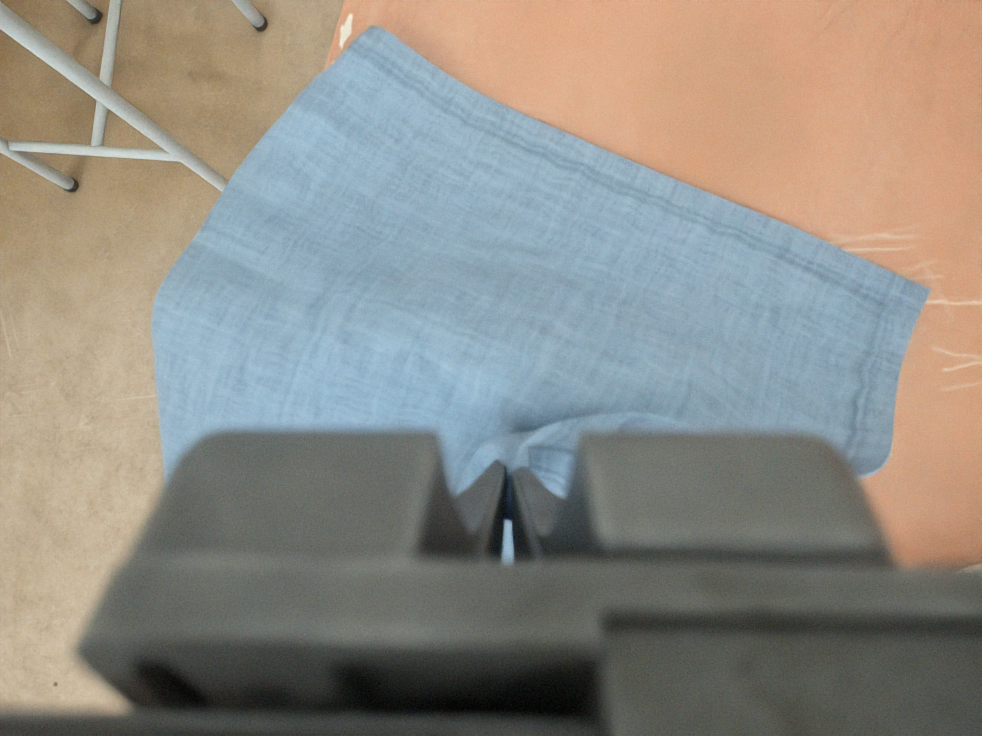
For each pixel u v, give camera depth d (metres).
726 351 0.180
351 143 0.200
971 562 0.191
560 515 0.057
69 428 1.046
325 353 0.173
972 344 0.194
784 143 0.201
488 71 0.209
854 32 0.202
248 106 1.055
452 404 0.171
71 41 1.082
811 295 0.196
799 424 0.176
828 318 0.195
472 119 0.206
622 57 0.206
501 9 0.209
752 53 0.203
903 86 0.200
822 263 0.196
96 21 1.075
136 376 1.044
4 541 1.044
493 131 0.206
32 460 1.048
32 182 1.073
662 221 0.200
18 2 1.093
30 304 1.062
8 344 1.061
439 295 0.173
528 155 0.204
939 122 0.198
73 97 1.077
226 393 0.180
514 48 0.209
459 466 0.193
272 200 0.195
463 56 0.210
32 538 1.041
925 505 0.193
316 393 0.177
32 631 1.033
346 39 0.211
